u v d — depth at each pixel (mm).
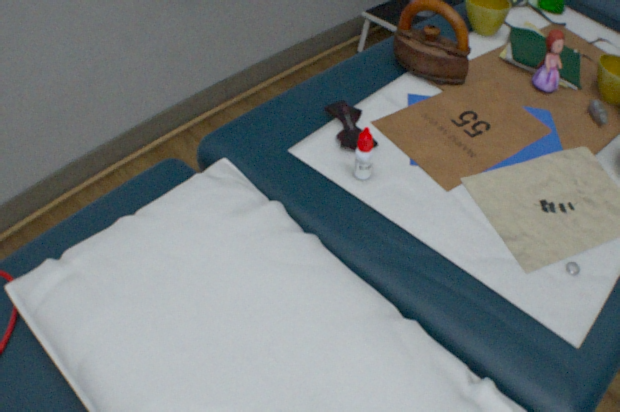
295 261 609
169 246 612
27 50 1465
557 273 743
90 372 522
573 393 619
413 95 1005
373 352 534
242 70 2181
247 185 727
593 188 862
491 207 823
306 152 891
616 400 1381
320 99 992
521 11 1297
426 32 1006
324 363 520
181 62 1941
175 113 2029
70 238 752
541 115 982
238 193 695
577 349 662
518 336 676
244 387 497
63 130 1706
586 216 818
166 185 832
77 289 575
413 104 985
